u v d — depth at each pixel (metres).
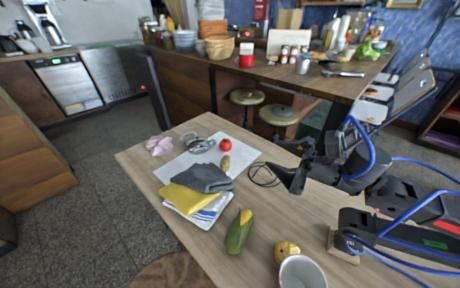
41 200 1.451
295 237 0.533
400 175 1.701
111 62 2.562
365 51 1.306
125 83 2.814
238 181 0.705
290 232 0.545
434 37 1.781
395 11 1.928
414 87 1.034
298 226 0.560
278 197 0.646
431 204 0.313
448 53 1.820
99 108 2.609
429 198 0.305
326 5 2.548
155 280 0.684
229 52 1.408
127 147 2.031
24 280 1.039
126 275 1.060
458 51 1.772
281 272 0.403
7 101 1.143
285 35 1.305
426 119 2.103
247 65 1.189
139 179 0.712
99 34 2.692
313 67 1.214
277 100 1.723
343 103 0.828
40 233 1.255
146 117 2.589
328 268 0.470
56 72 2.129
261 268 0.470
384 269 0.469
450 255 0.337
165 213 0.595
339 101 0.836
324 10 2.591
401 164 1.821
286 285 0.438
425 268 0.281
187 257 0.746
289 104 1.653
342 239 0.466
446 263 0.351
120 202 1.457
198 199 0.574
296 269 0.433
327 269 0.468
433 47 1.868
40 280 1.039
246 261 0.483
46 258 1.130
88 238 1.229
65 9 2.338
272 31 1.313
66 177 1.515
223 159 0.759
